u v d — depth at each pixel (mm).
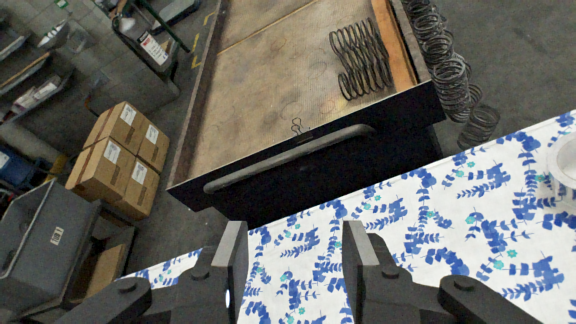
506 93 1834
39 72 3490
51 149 4220
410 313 84
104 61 3422
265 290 734
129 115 2952
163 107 3779
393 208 696
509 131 1708
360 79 1114
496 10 2201
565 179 523
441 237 619
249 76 1513
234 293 119
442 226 629
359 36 1285
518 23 2056
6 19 3108
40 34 3214
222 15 2036
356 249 125
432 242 622
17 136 4067
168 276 897
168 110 3678
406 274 108
